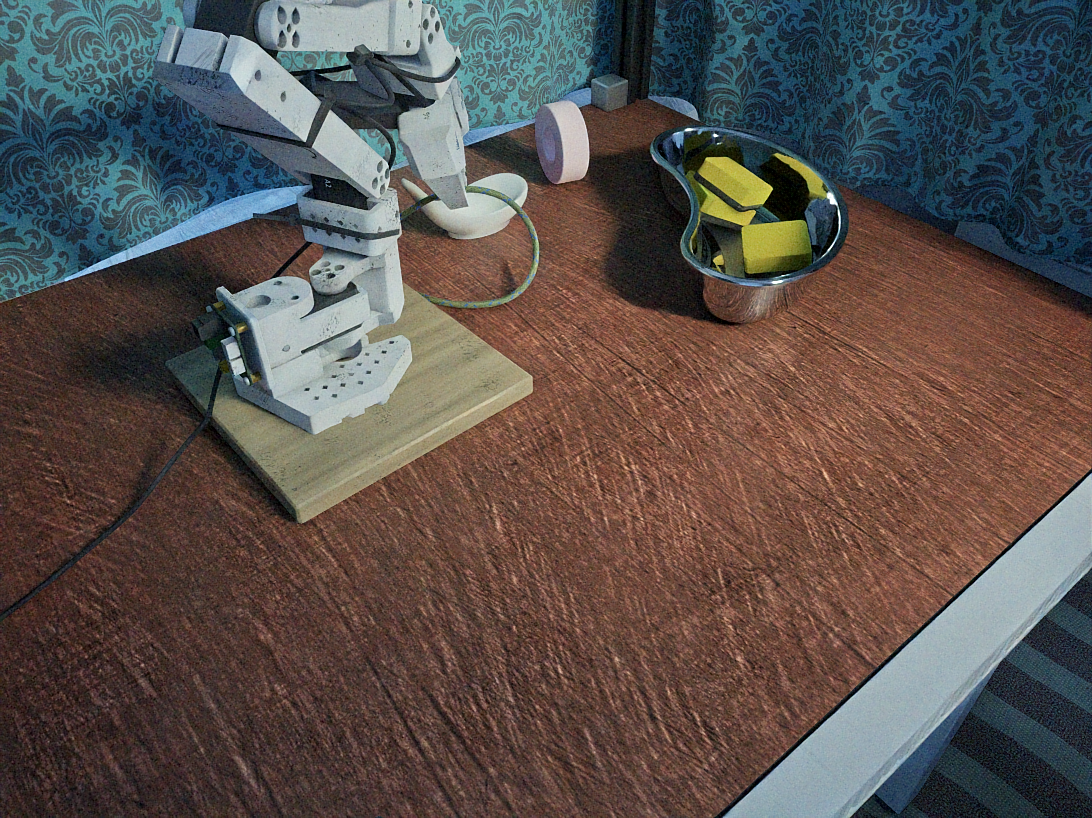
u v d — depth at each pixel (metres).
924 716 0.415
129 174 0.690
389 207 0.523
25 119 0.615
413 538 0.491
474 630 0.446
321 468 0.510
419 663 0.432
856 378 0.596
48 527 0.496
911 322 0.644
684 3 0.881
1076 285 1.728
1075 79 0.635
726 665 0.432
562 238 0.731
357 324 0.543
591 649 0.438
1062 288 0.677
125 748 0.399
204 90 0.397
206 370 0.577
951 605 0.462
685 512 0.506
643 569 0.475
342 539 0.490
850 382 0.593
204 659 0.434
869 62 0.735
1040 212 0.690
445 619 0.451
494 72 0.857
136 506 0.501
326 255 0.540
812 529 0.497
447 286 0.678
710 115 0.890
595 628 0.447
